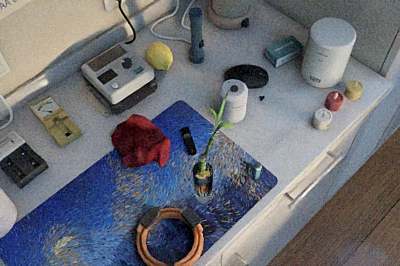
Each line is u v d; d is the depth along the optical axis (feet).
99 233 2.877
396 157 6.410
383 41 3.355
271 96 3.463
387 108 4.682
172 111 3.390
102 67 3.336
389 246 5.712
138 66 3.341
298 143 3.230
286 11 3.922
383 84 3.512
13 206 2.912
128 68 3.332
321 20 3.272
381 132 5.452
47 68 3.431
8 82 3.252
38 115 3.284
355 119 3.338
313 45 3.217
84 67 3.345
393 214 5.945
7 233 2.886
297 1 3.752
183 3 4.045
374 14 3.267
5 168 3.084
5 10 2.876
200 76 3.581
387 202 6.038
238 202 2.980
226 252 3.334
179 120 3.344
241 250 3.692
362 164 5.973
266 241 4.290
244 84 3.179
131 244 2.835
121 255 2.798
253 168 3.117
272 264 5.608
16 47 3.115
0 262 2.792
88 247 2.828
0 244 2.847
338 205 6.024
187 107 3.408
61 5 3.169
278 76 3.570
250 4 3.882
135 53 3.420
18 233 2.885
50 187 3.067
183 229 2.884
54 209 2.971
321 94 3.467
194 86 3.527
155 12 3.873
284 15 3.944
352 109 3.386
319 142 3.232
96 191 3.038
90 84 3.421
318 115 3.256
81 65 3.623
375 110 4.248
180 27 3.881
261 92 3.485
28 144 3.257
